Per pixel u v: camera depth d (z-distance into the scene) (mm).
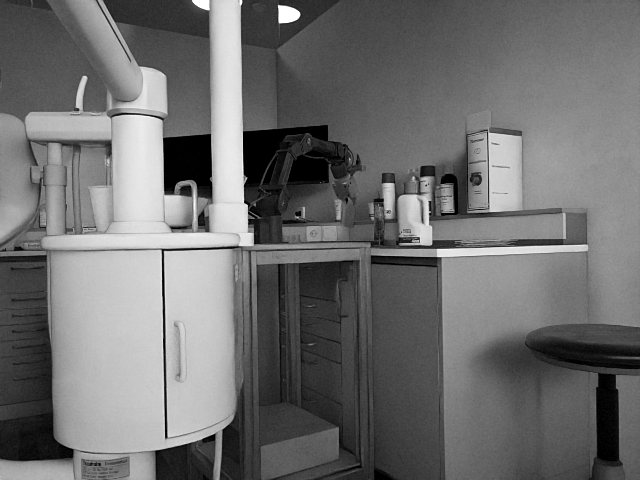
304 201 3495
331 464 1598
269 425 1653
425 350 1508
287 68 3682
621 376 1659
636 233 1611
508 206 1930
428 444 1503
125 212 827
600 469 1268
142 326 769
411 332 1561
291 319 1947
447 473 1450
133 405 766
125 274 764
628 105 1626
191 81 3538
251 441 1397
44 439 2252
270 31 5032
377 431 1720
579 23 1763
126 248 755
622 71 1640
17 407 2531
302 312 2168
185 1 4374
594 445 1742
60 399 801
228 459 1647
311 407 2114
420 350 1527
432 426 1487
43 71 3112
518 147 1956
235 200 933
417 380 1541
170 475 1885
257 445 1399
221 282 857
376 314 1714
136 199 827
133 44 3359
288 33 5088
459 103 2249
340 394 1918
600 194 1709
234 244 881
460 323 1475
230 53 929
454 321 1465
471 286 1496
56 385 811
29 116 1176
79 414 776
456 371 1468
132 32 3356
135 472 792
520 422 1591
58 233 1208
